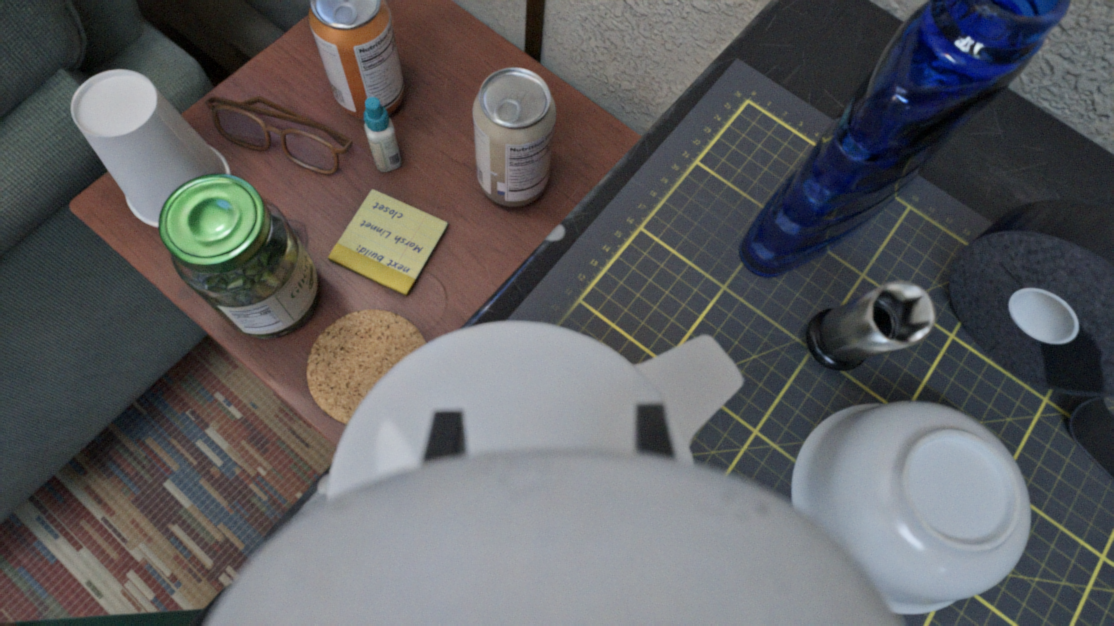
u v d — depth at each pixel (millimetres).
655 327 335
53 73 612
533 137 548
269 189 641
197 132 657
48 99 612
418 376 177
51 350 785
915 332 275
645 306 338
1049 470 323
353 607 56
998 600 302
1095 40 396
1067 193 380
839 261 353
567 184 662
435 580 57
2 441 813
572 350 182
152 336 918
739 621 54
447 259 629
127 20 686
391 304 611
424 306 612
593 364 180
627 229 352
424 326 606
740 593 57
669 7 585
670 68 637
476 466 70
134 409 1135
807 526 70
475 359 179
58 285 735
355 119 672
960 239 362
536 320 332
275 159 652
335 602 58
